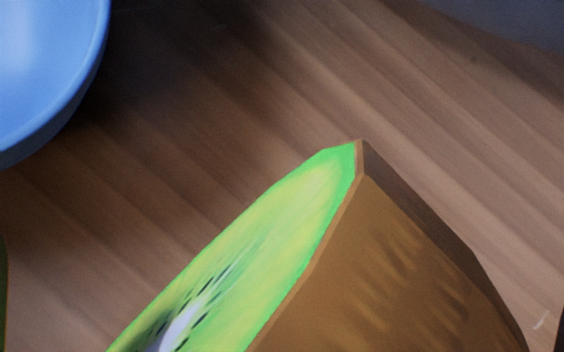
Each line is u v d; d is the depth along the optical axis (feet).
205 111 0.729
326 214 0.202
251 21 0.750
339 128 0.750
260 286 0.200
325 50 0.759
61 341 0.675
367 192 0.204
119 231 0.698
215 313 0.217
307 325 0.174
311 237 0.196
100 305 0.685
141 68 0.724
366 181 0.206
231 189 0.722
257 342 0.169
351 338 0.178
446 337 0.196
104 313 0.685
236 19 0.748
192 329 0.225
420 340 0.189
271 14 0.755
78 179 0.698
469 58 0.786
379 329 0.182
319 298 0.176
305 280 0.176
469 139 0.772
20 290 0.675
